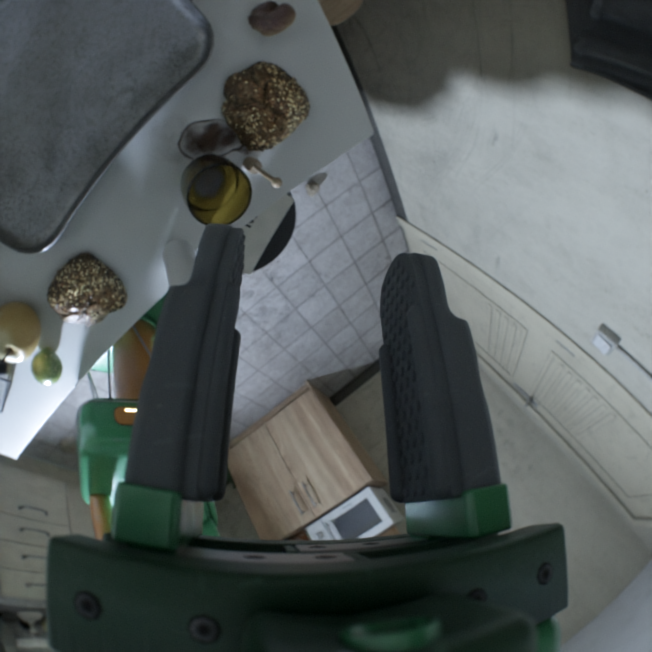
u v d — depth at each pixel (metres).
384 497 1.747
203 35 0.259
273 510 1.718
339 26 0.788
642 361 0.647
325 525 1.559
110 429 0.508
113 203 0.339
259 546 0.067
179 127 0.326
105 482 0.523
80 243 0.343
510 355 1.519
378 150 1.276
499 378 1.826
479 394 0.071
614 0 0.175
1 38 0.134
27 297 0.333
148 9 0.211
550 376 1.246
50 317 0.370
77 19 0.176
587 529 1.237
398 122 1.003
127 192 0.341
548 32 0.344
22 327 0.299
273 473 1.850
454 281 1.574
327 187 1.318
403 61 0.732
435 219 1.306
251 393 1.932
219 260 0.076
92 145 0.280
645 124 0.311
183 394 0.056
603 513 1.234
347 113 0.420
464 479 0.058
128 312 0.443
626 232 0.505
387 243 1.718
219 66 0.299
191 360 0.061
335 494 1.641
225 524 2.194
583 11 0.241
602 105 0.368
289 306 1.646
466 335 0.079
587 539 1.204
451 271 1.518
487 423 0.067
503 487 0.057
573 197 0.597
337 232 1.502
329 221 1.439
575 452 1.381
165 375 0.058
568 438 1.396
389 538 0.074
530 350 1.290
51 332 0.383
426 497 0.066
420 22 0.563
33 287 0.332
